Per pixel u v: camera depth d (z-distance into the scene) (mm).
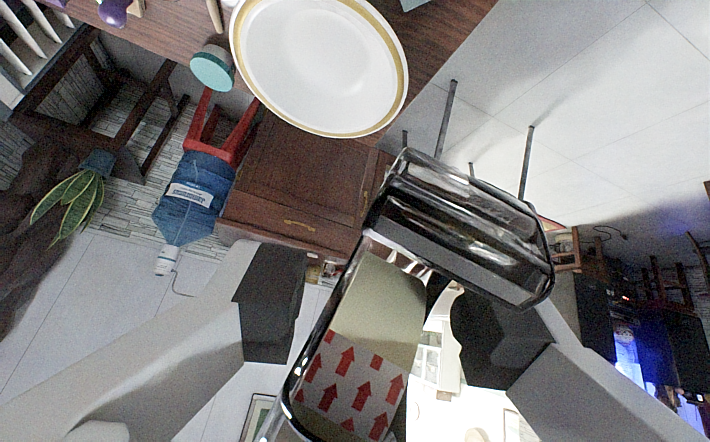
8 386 1115
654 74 1054
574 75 1116
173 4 370
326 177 1473
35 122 1066
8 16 662
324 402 54
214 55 407
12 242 1053
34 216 988
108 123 1531
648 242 2263
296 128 1489
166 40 426
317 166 1471
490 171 1797
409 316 63
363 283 65
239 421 1373
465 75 1207
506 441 3527
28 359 1158
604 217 2043
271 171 1361
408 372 56
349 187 1511
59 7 408
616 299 2377
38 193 1107
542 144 1493
